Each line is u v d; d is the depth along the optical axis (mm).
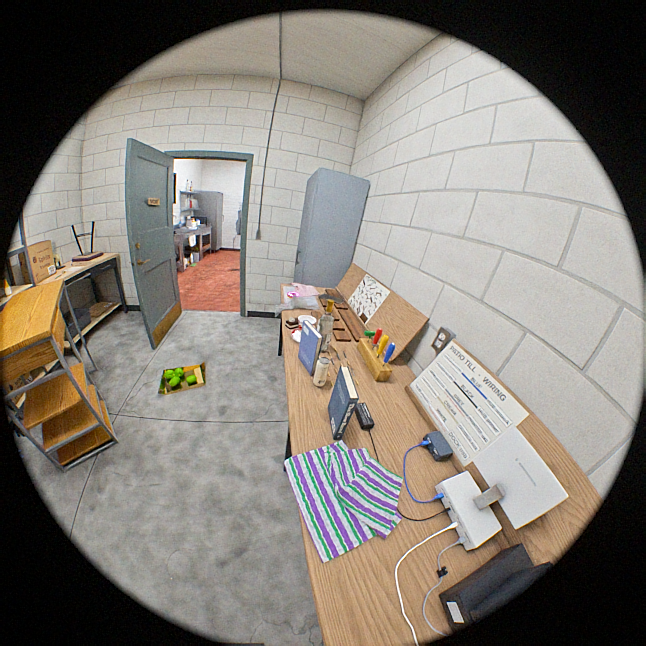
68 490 608
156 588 448
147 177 1321
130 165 1021
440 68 626
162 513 809
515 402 519
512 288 577
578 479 265
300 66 1179
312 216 1711
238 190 5858
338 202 1682
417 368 1064
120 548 533
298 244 2468
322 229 1790
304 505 449
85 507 600
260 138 1781
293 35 739
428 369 863
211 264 5024
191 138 1588
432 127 846
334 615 231
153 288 1848
